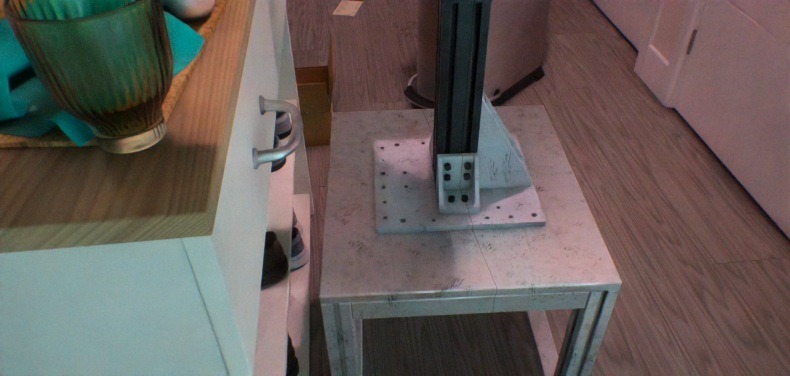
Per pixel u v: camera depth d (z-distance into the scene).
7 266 0.365
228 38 0.525
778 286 1.392
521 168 0.899
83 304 0.394
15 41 0.454
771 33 1.502
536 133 1.052
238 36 0.528
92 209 0.351
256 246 0.538
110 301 0.396
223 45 0.515
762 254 1.471
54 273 0.373
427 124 1.076
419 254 0.827
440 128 0.844
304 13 2.602
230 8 0.576
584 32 2.439
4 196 0.361
